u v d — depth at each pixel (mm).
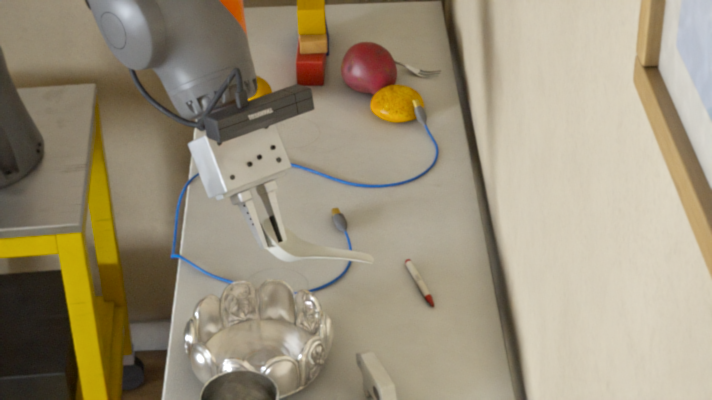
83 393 2186
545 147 1317
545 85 1303
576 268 1170
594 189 1077
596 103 1056
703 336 770
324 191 1845
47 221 2018
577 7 1122
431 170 1881
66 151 2175
